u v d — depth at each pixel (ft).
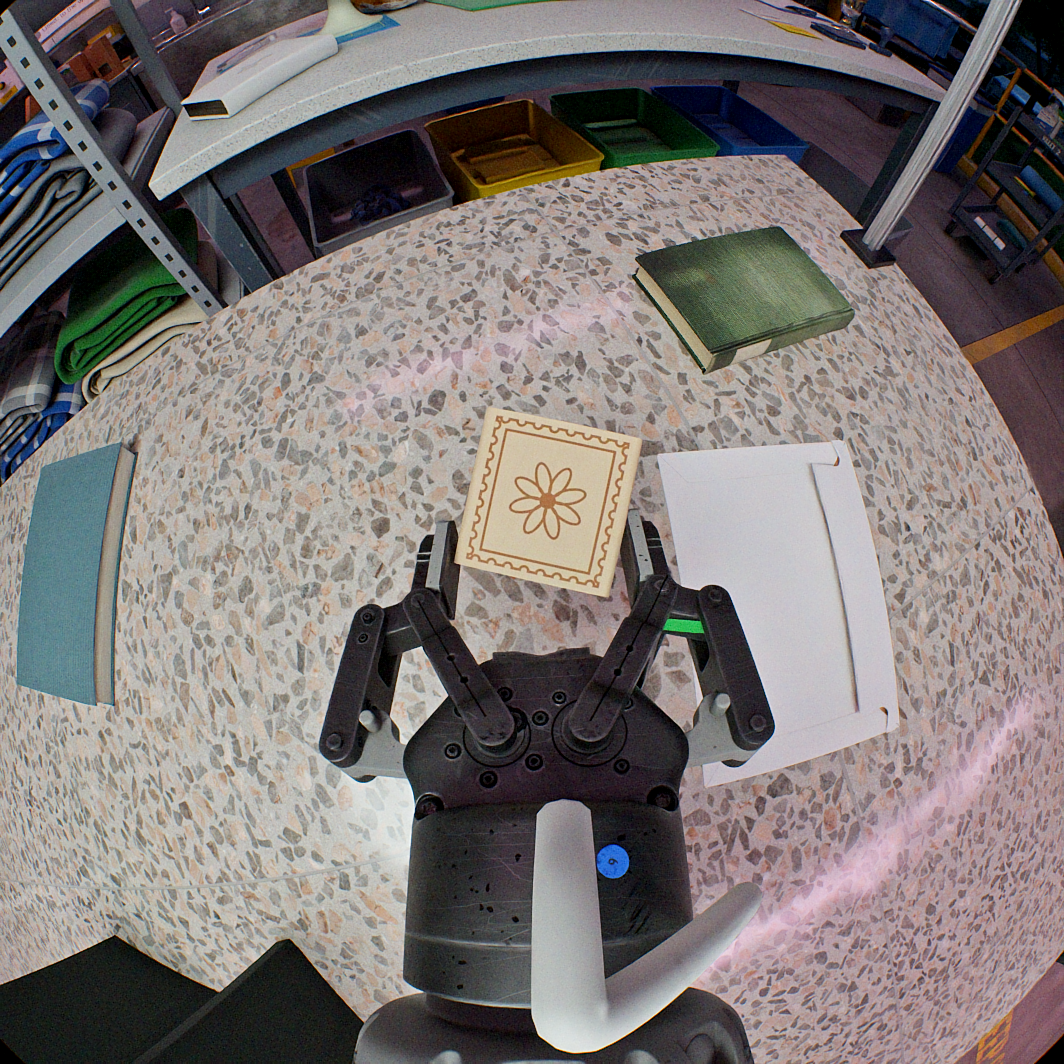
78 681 0.935
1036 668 0.906
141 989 0.576
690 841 0.894
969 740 0.882
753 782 0.924
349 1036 0.660
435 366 1.247
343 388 1.244
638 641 0.452
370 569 1.100
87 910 0.776
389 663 0.544
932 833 0.816
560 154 3.038
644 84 5.722
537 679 0.453
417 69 1.101
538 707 0.431
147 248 1.890
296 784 0.959
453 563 0.618
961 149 4.632
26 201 0.891
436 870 0.276
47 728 0.978
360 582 1.092
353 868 0.898
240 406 1.253
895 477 1.110
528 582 1.078
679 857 0.294
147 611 1.089
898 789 0.874
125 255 1.936
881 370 1.210
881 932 0.741
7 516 1.224
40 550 1.059
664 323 1.262
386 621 0.524
